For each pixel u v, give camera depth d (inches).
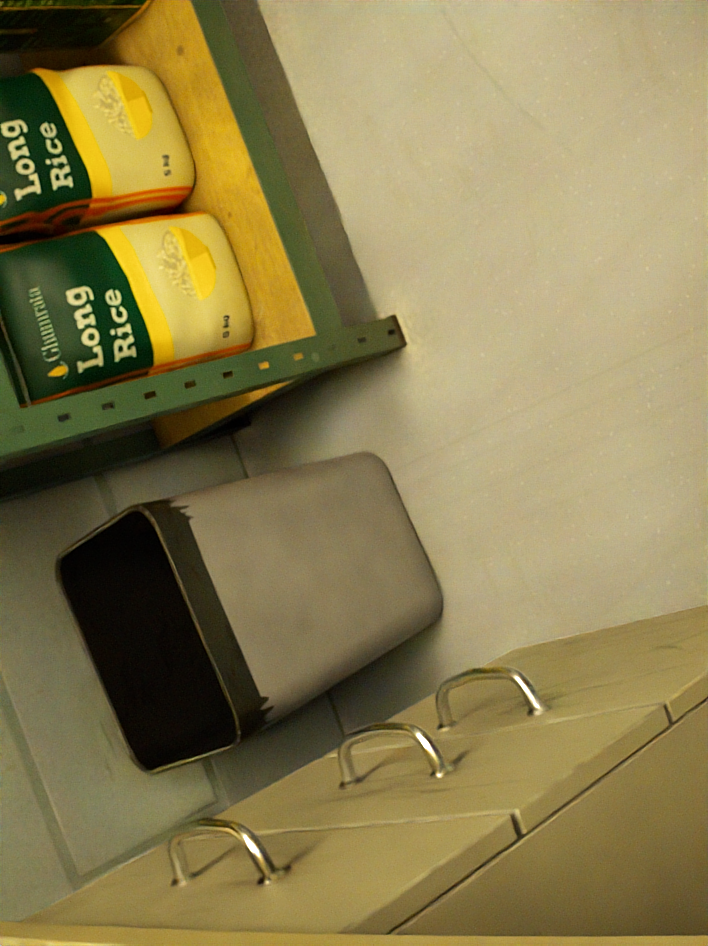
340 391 61.51
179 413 62.57
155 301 53.05
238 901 31.32
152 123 55.66
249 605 52.10
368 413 60.54
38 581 58.69
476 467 56.58
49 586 58.99
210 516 52.31
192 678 59.65
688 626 44.26
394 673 63.96
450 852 28.76
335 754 46.22
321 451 63.58
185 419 62.34
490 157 51.66
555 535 54.37
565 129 48.78
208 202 57.01
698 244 46.04
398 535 59.31
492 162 51.66
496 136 51.17
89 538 54.45
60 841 56.14
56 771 56.84
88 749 58.14
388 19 53.50
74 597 57.46
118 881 38.50
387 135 55.25
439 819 32.24
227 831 32.70
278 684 51.72
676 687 36.05
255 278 56.07
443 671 61.41
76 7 53.76
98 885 38.95
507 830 29.86
